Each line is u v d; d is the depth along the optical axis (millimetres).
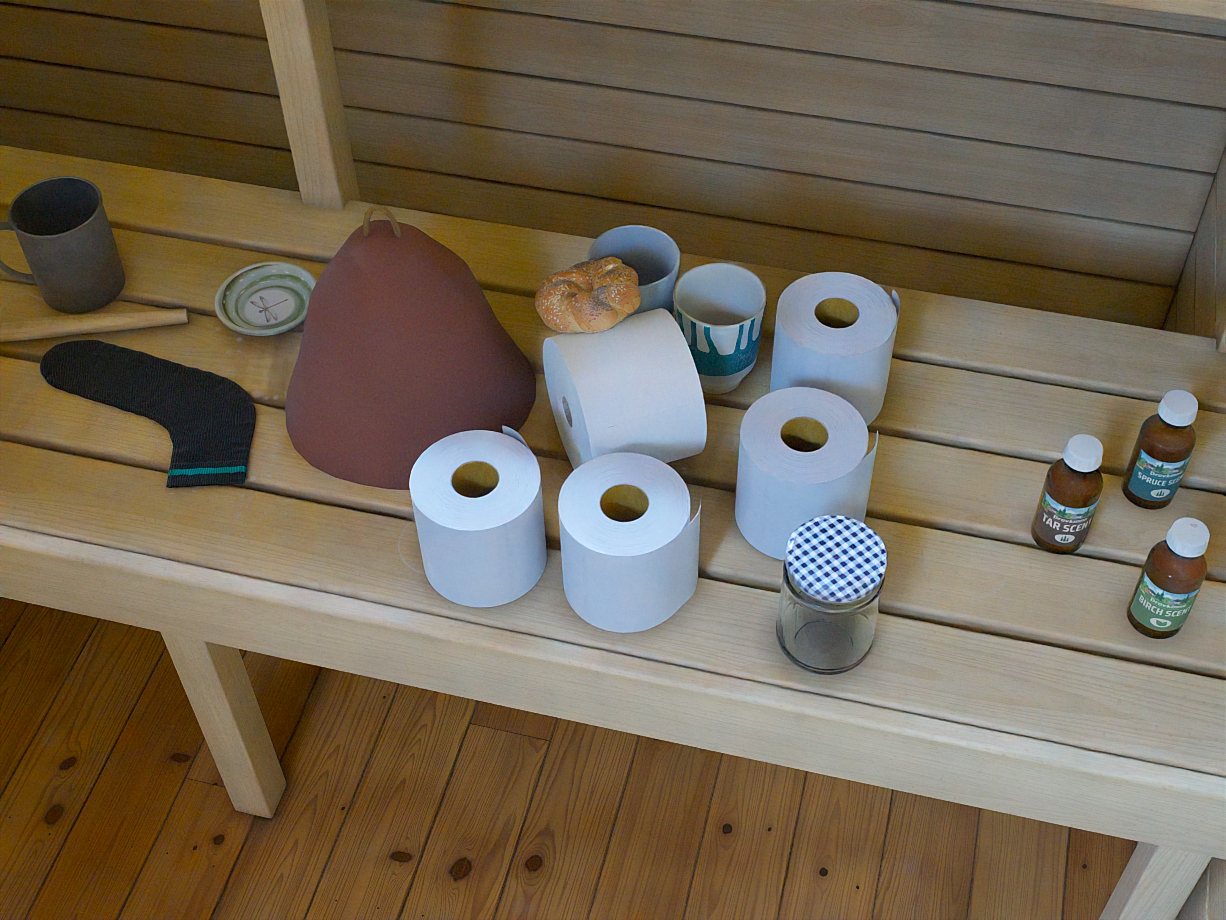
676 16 1935
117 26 2175
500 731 1748
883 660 1209
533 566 1241
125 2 2139
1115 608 1237
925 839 1654
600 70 2026
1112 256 2042
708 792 1694
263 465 1348
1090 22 1802
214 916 1611
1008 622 1230
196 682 1484
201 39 2154
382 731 1750
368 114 2181
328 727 1754
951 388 1393
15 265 1519
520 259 1512
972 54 1871
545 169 2175
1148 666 1202
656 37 1966
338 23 2075
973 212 2046
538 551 1238
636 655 1220
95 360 1427
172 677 1800
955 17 1839
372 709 1768
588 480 1200
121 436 1372
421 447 1310
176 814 1687
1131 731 1165
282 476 1340
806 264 2186
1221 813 1143
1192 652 1209
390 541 1292
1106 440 1351
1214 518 1293
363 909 1613
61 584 1324
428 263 1265
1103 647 1218
